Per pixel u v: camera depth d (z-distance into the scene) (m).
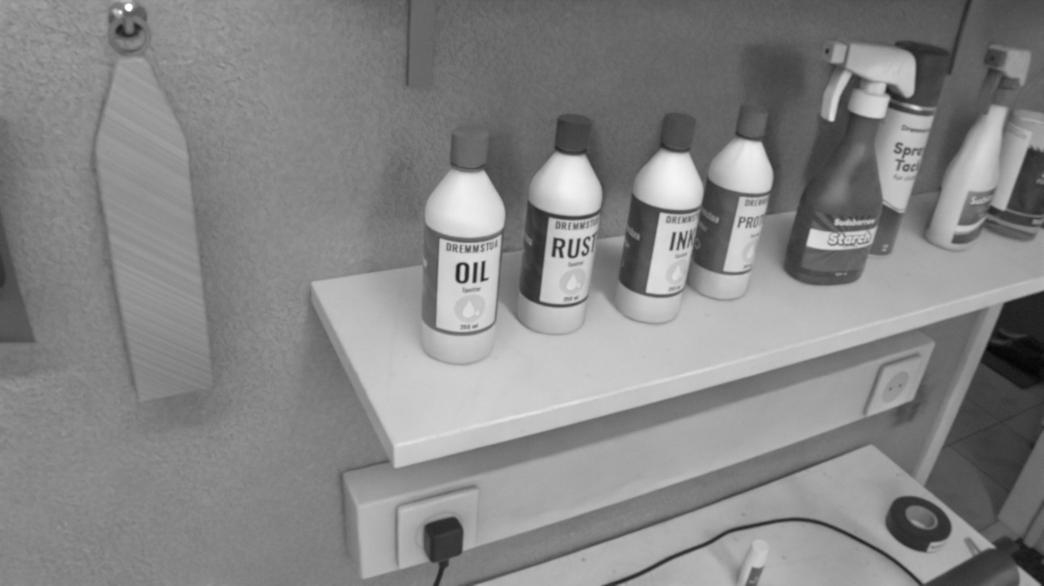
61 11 0.480
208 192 0.584
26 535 0.642
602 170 0.745
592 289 0.689
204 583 0.759
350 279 0.665
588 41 0.672
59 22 0.482
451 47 0.619
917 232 0.877
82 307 0.577
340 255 0.661
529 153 0.699
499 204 0.533
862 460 1.201
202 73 0.541
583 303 0.617
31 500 0.630
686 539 1.031
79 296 0.572
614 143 0.736
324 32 0.568
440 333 0.560
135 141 0.489
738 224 0.655
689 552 1.007
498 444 0.827
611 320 0.647
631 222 0.620
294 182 0.612
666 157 0.594
